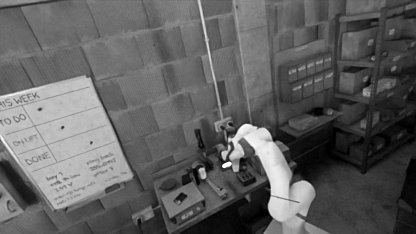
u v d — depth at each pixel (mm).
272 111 2140
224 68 1779
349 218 2001
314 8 2003
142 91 1543
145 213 1808
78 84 1343
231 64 1796
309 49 2102
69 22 1242
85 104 1395
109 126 1502
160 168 1803
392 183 2260
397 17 2337
